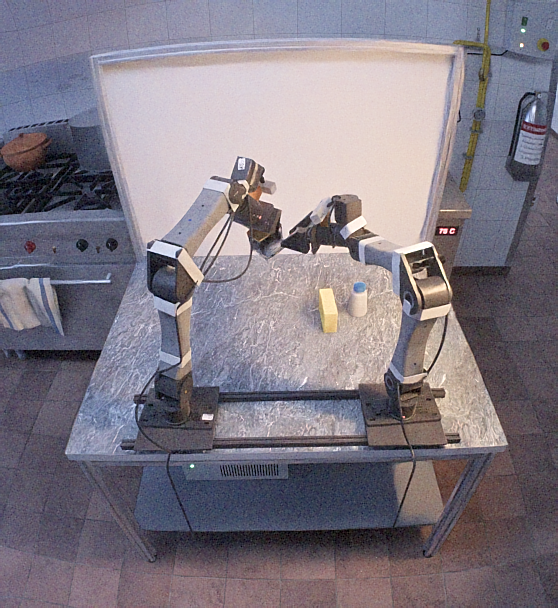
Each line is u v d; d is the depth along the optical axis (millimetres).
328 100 1374
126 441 1118
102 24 1963
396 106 1385
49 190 2035
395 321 1447
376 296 1541
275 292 1570
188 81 1331
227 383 1273
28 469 1942
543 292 2778
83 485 1895
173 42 2050
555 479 1840
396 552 1669
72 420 2149
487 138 2332
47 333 2198
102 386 1276
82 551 1671
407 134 1444
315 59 1294
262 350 1365
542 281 2858
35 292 1915
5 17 1892
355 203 1105
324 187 1563
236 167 1093
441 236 1865
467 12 1898
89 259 1916
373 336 1399
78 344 2245
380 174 1534
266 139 1452
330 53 1283
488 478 1879
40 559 1619
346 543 1704
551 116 2213
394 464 1695
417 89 1349
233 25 2002
